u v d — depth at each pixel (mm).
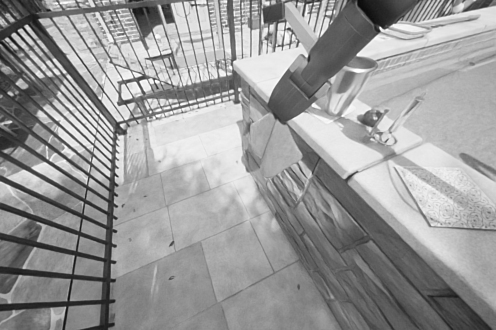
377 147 494
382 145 498
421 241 342
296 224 982
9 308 548
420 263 389
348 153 484
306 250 965
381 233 461
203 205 1401
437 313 396
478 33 1220
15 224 1362
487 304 280
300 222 925
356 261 595
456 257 315
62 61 1384
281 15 294
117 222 1338
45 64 1148
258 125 467
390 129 482
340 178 528
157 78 1929
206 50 3696
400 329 516
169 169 1655
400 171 436
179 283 1072
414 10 2593
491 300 278
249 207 1376
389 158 480
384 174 435
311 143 553
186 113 2233
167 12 6417
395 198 393
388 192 403
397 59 1073
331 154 491
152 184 1551
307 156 655
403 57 1082
